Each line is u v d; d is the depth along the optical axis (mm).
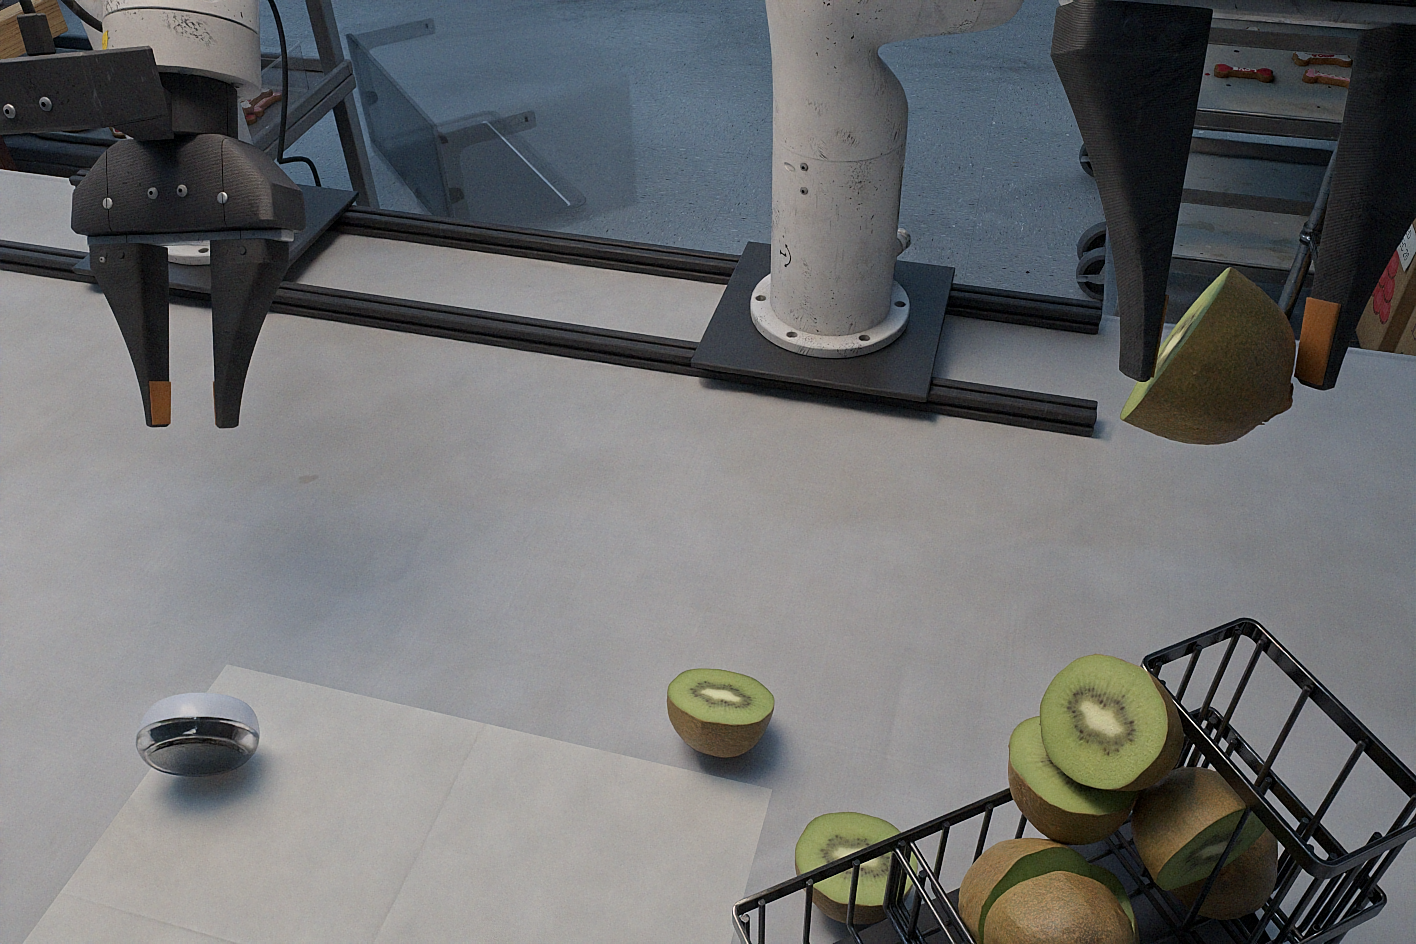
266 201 586
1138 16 293
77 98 515
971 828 616
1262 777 523
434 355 939
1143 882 543
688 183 2957
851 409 877
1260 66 1934
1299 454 829
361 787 642
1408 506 788
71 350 955
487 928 580
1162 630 712
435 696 687
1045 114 3204
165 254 630
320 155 3113
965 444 845
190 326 977
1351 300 320
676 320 969
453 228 1048
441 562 768
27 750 665
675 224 2807
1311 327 333
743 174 2986
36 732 674
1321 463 822
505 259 1045
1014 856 472
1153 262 313
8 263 1042
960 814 512
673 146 3109
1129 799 473
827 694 682
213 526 798
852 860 497
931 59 3493
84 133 2099
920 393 848
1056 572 750
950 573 751
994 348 931
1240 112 1767
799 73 758
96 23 611
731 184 2948
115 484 832
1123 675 469
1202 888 497
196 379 922
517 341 938
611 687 689
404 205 2904
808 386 887
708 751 629
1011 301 943
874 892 550
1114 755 458
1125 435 848
